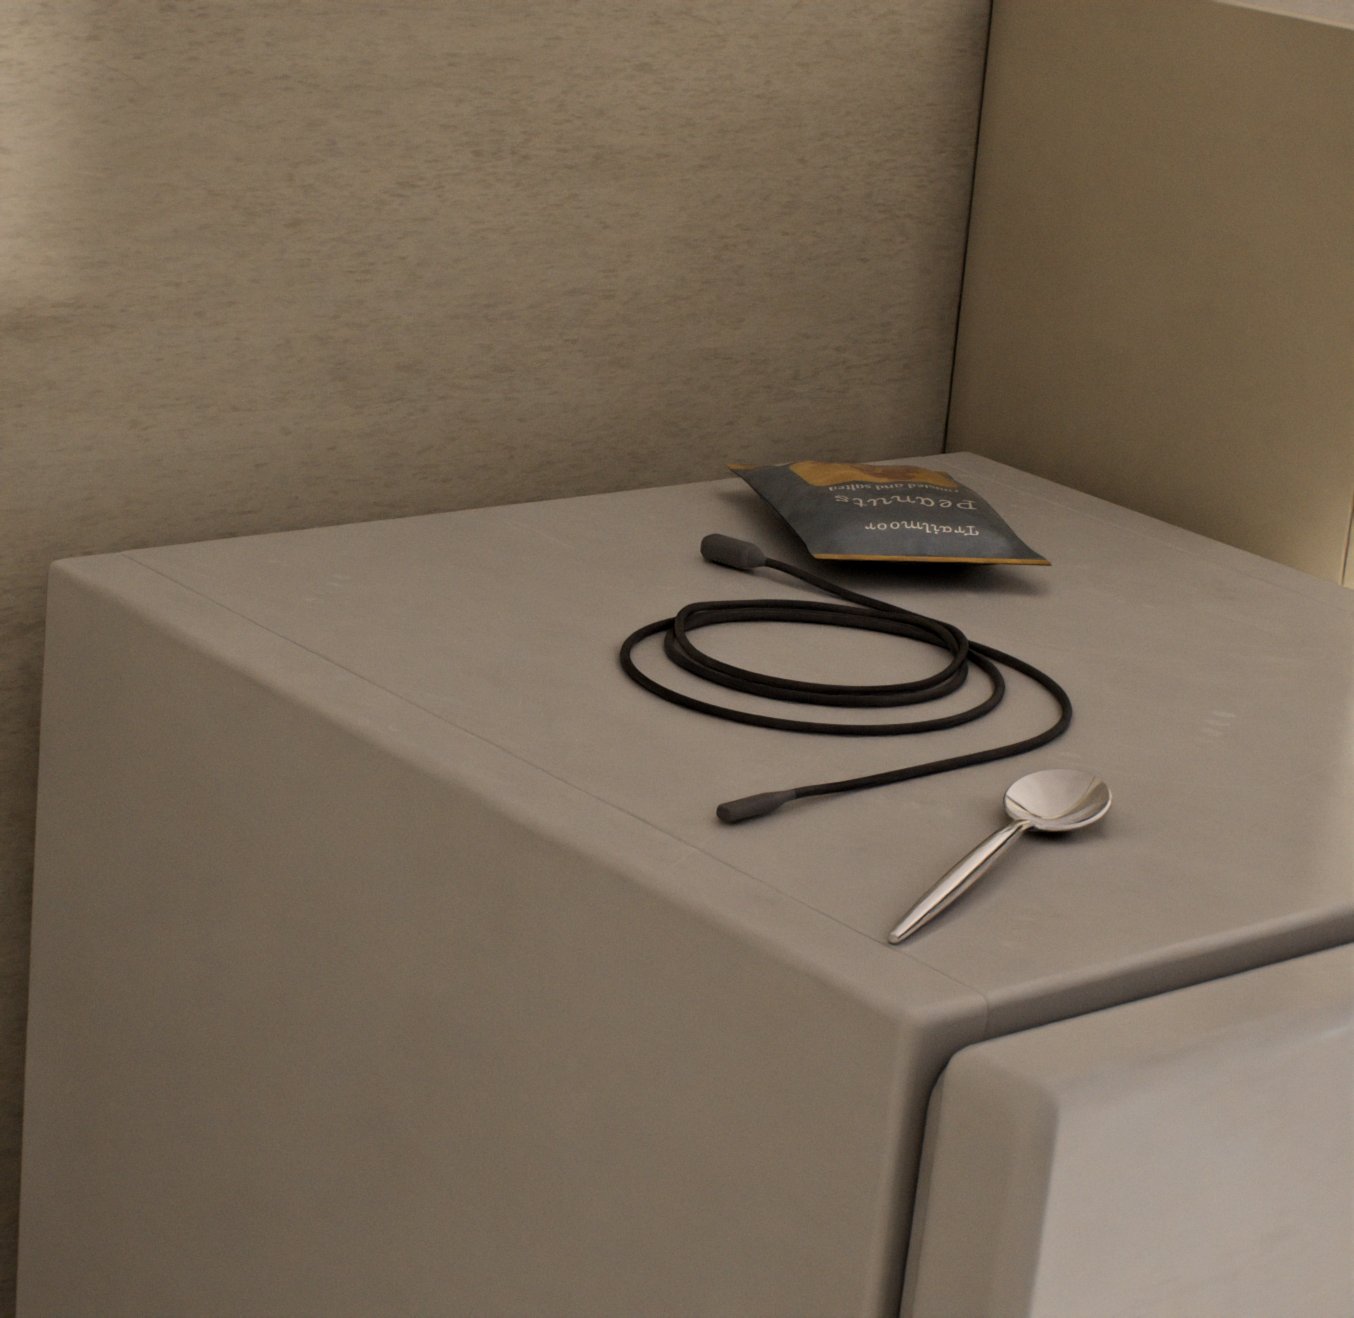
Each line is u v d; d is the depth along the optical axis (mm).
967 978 1269
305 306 1793
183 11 1704
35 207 1683
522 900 1401
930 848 1394
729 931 1304
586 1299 1396
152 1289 1664
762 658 1613
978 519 1771
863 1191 1260
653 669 1584
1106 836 1424
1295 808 1475
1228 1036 1251
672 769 1458
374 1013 1492
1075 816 1433
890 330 2046
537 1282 1421
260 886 1550
